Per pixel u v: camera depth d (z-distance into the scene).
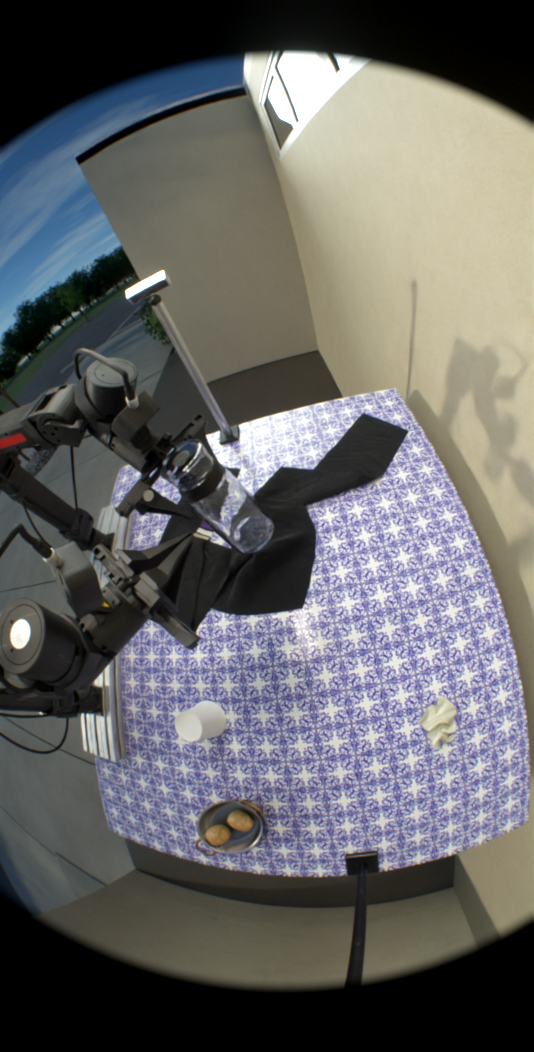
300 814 0.300
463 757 0.286
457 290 0.343
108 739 0.396
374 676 0.403
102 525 0.677
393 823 0.254
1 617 0.129
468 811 0.222
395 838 0.233
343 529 0.545
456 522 0.489
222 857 0.256
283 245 1.459
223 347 2.267
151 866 0.631
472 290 0.305
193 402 2.488
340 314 1.220
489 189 0.107
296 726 0.390
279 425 0.734
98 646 0.192
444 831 0.213
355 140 0.205
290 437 0.701
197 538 0.597
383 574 0.483
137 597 0.232
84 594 0.157
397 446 0.606
